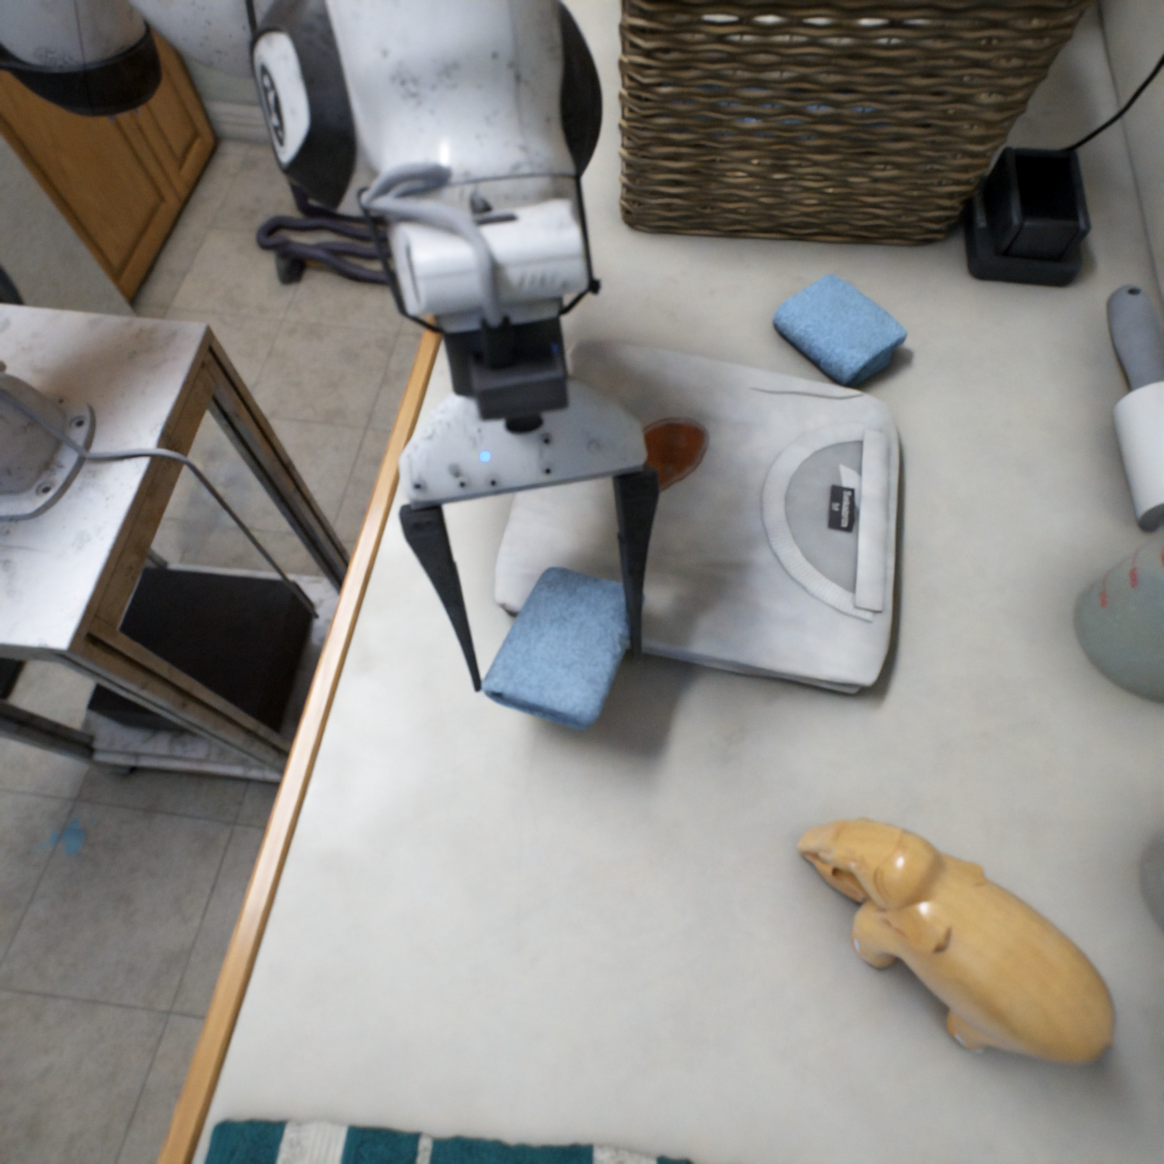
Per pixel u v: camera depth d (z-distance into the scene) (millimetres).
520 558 495
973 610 512
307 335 1827
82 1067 1175
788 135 578
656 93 555
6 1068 1177
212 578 1260
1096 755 469
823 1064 398
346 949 422
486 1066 398
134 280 1860
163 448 738
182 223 1998
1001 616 510
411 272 290
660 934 425
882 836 356
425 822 452
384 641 503
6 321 793
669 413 548
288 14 301
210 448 1682
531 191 293
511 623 508
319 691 487
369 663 496
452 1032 405
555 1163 376
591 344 577
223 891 1281
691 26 513
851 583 487
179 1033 1192
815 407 552
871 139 578
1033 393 593
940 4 490
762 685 489
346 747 472
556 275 263
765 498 513
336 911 431
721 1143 384
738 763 467
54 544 677
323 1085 395
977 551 532
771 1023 406
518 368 283
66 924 1261
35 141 1547
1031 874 439
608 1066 398
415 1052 401
